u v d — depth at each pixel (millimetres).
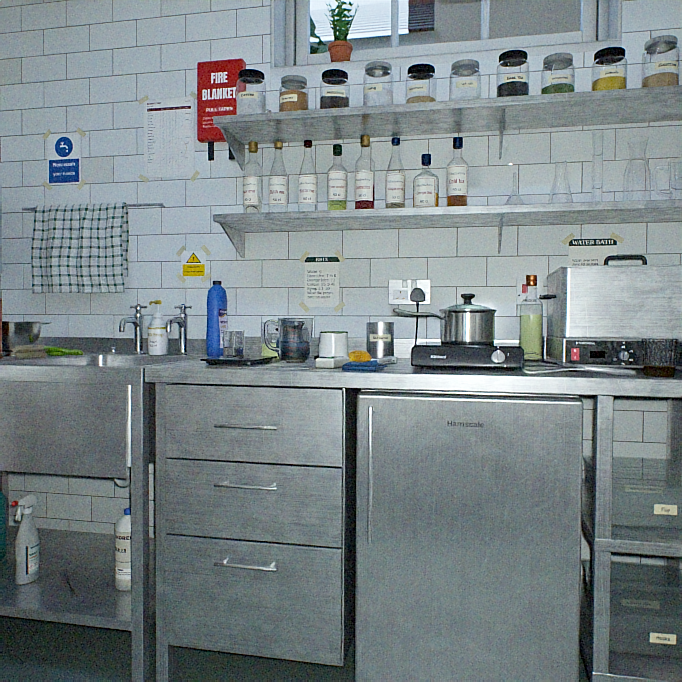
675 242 1971
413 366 1727
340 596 1542
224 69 2222
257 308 2265
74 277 2352
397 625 1545
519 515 1477
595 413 1447
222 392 1594
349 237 2188
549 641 1470
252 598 1591
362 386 1507
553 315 1739
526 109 1857
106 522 2417
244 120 1987
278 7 2272
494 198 2082
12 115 2456
